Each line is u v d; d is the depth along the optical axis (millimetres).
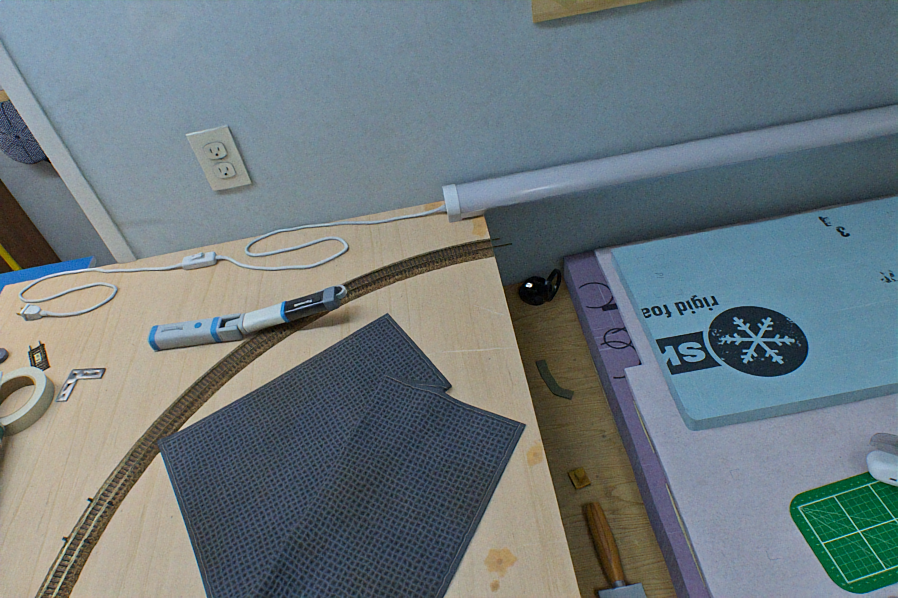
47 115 943
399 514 693
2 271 2073
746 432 857
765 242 1070
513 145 1038
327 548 678
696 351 935
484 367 824
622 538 857
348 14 873
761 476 807
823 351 891
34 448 862
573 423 1005
